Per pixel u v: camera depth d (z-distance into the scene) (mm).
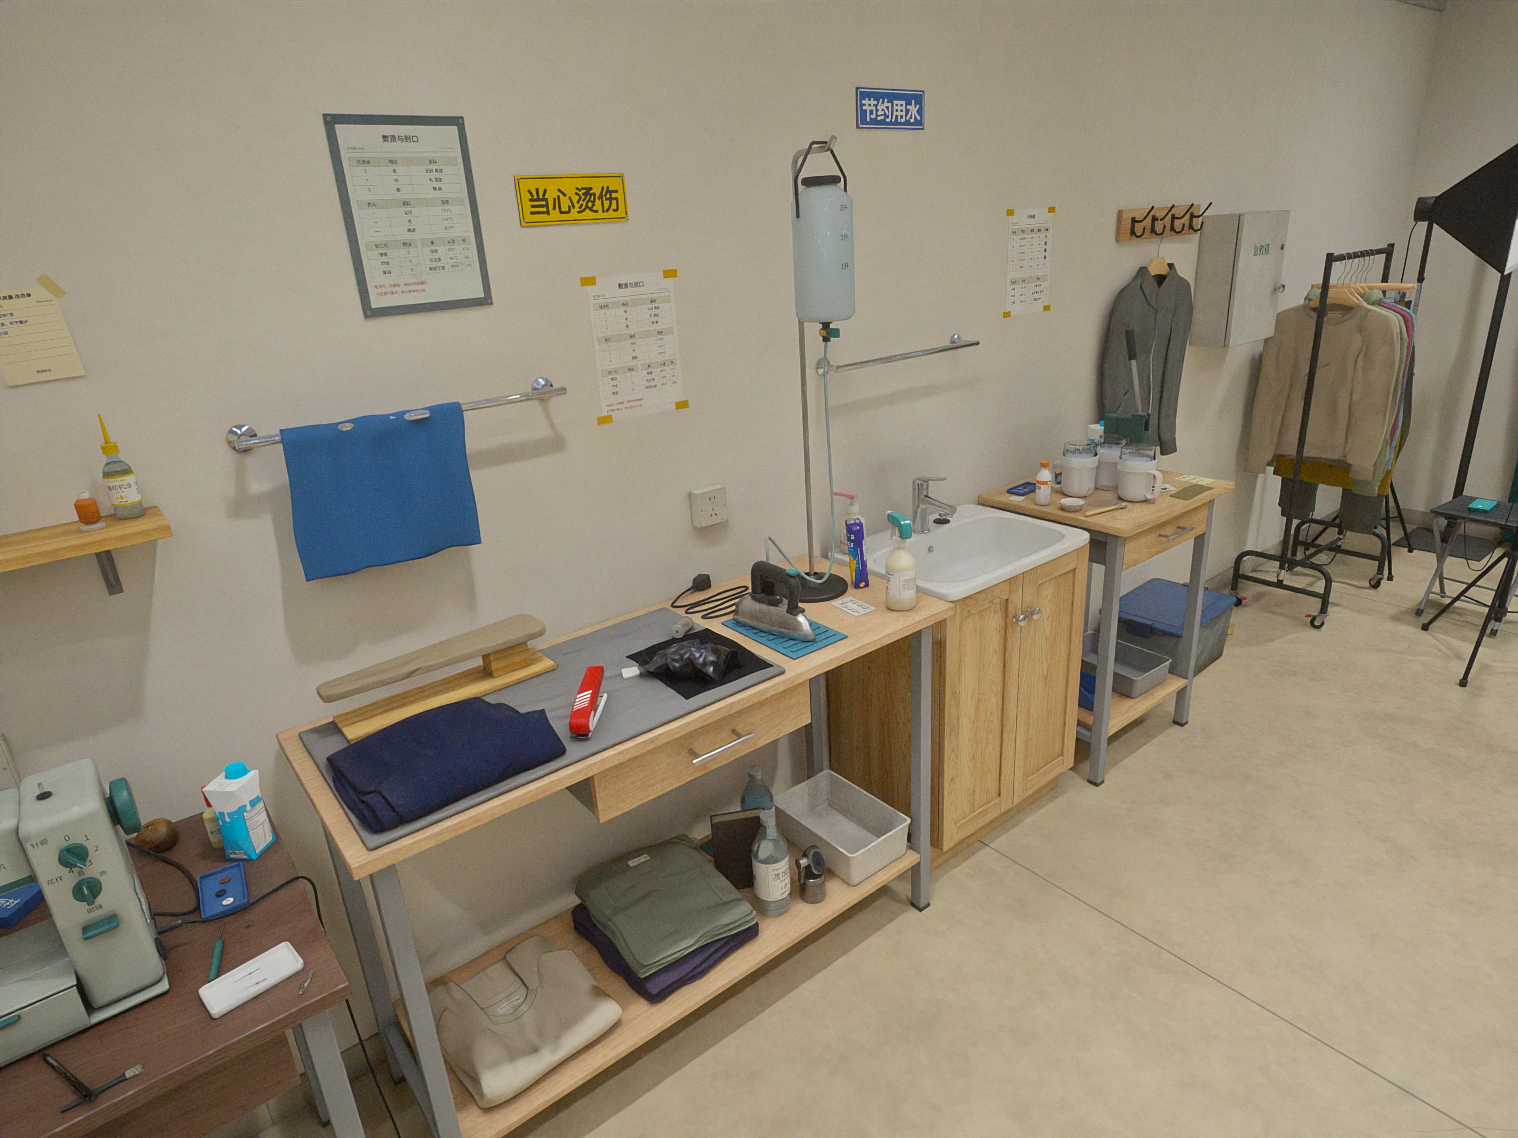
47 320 1320
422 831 1337
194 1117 1154
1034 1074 1840
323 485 1531
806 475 2033
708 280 2009
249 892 1383
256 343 1494
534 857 2089
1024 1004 2004
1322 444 3555
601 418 1924
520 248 1730
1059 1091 1801
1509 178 3396
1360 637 3551
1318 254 3891
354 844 1317
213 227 1419
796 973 2127
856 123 2159
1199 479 2779
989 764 2399
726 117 1939
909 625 1918
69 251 1318
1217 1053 1860
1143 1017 1953
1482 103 4053
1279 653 3467
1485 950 2067
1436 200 3692
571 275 1806
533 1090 1673
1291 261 3748
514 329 1760
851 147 2169
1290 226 3669
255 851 1455
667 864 2077
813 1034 1964
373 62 1502
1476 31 4006
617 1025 1799
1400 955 2068
